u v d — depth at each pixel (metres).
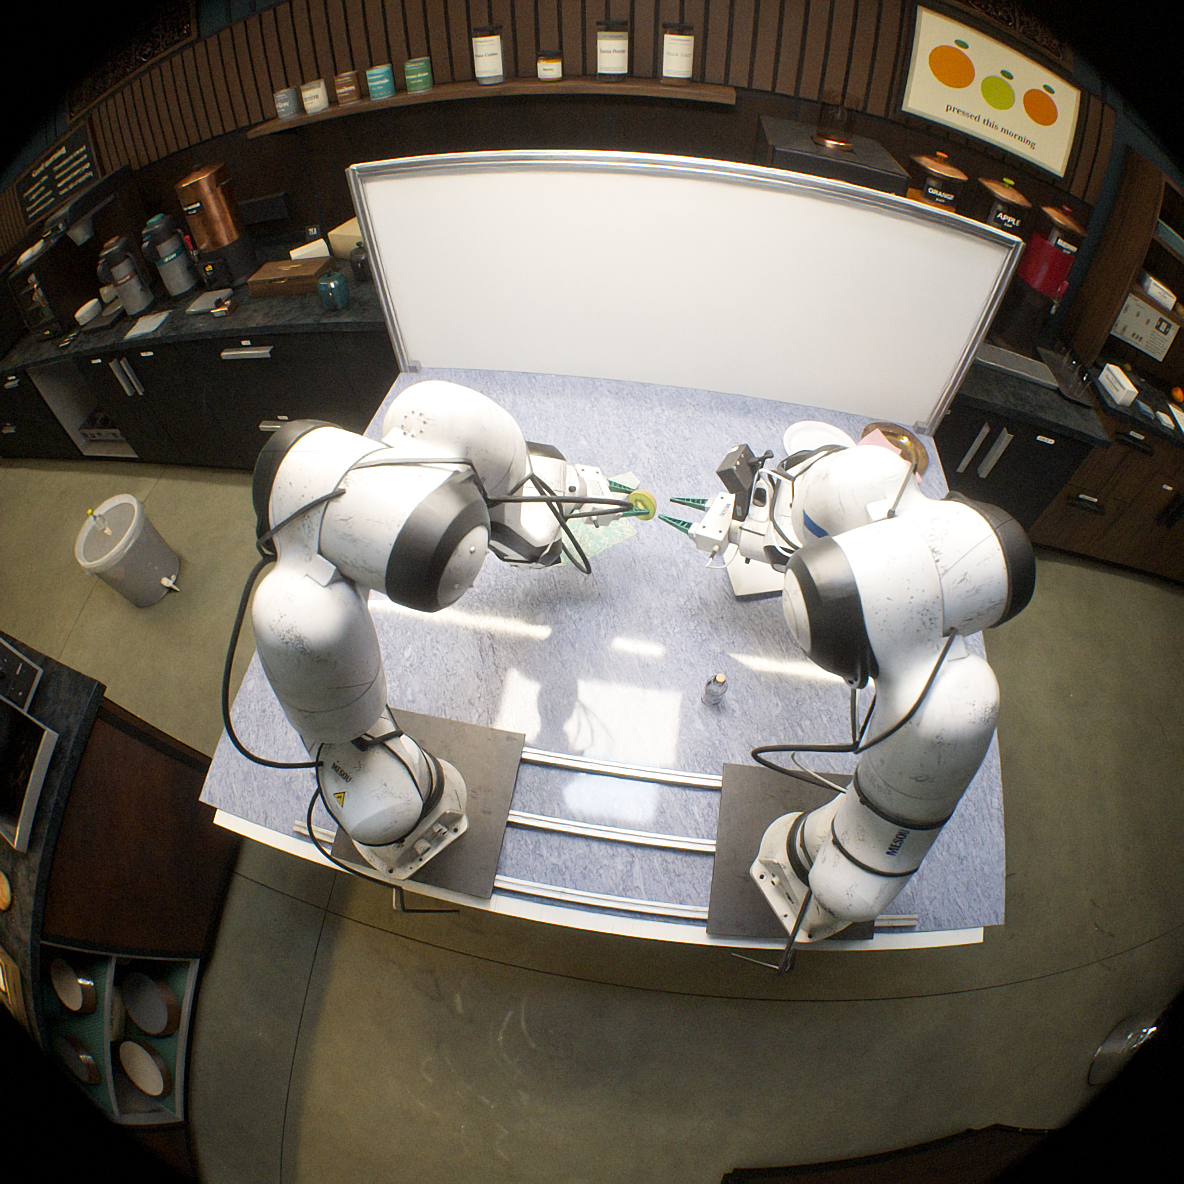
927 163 1.131
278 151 1.617
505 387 1.516
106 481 2.508
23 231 1.666
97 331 1.788
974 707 0.347
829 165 1.080
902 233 0.995
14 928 0.578
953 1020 1.208
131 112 1.270
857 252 1.067
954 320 1.134
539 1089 1.198
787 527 0.766
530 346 1.471
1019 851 1.491
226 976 1.310
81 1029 0.716
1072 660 1.869
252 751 0.968
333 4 1.074
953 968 1.310
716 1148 1.066
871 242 1.036
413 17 1.167
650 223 1.119
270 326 1.602
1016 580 0.357
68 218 1.275
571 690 1.044
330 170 1.707
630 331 1.382
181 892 1.193
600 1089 1.199
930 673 0.372
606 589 1.161
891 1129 1.016
